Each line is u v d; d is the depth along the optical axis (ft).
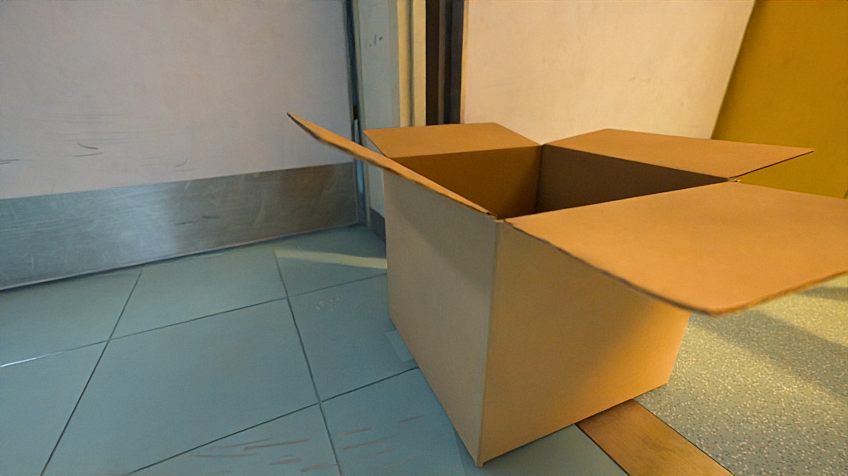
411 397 1.599
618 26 2.792
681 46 3.187
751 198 1.064
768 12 3.446
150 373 1.754
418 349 1.718
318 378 1.710
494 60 2.415
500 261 0.978
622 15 2.772
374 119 2.889
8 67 2.165
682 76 3.332
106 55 2.337
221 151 2.823
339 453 1.356
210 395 1.621
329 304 2.300
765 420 1.474
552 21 2.512
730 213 0.938
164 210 2.768
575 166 1.912
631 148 1.774
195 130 2.696
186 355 1.869
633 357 1.427
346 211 3.498
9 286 2.496
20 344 1.983
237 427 1.465
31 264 2.507
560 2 2.489
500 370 1.142
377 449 1.369
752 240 0.767
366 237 3.320
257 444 1.393
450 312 1.294
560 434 1.417
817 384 1.649
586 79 2.830
